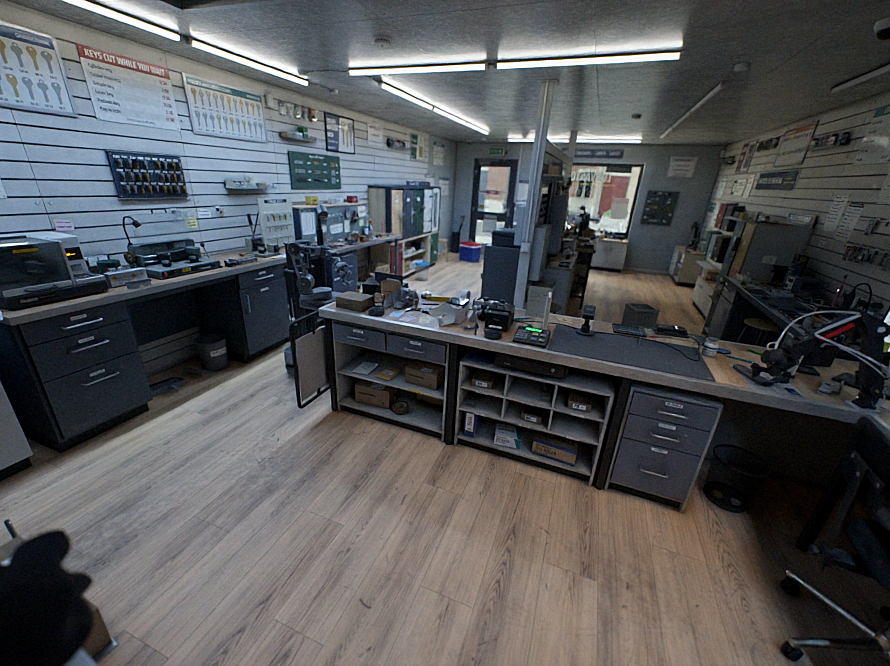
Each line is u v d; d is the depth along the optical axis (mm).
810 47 2218
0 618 648
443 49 2500
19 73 2258
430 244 7335
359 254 5822
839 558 1399
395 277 2852
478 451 2531
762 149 5187
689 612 1644
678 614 1633
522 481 2298
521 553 1855
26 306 2116
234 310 3317
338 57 2798
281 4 1965
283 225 3999
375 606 1599
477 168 8674
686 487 2059
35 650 655
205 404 2886
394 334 2498
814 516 1892
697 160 7170
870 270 2845
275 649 1444
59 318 2158
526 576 1750
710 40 2161
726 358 2111
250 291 3330
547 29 2097
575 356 2040
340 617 1554
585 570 1792
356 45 2516
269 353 3731
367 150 5536
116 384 2484
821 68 2577
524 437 2555
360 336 2531
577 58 2505
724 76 2823
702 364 2016
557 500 2174
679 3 1748
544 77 3041
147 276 2756
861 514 2206
